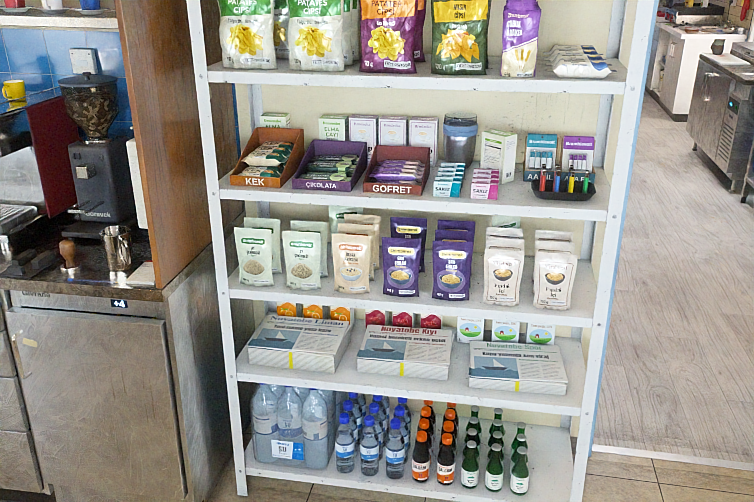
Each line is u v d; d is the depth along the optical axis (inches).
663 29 334.45
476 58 69.50
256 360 89.65
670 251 172.30
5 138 81.01
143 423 82.58
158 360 78.57
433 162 86.17
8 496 95.39
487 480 89.47
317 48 71.80
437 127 85.20
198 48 72.64
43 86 95.38
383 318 95.31
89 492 90.52
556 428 101.60
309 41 71.90
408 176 77.71
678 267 163.72
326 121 86.57
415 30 77.36
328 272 87.76
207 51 82.11
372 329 93.44
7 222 83.45
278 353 88.50
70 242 78.18
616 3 79.03
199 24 71.65
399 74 71.42
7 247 84.19
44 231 90.14
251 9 71.70
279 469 93.73
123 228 80.00
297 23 71.24
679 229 185.65
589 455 102.89
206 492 90.76
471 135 82.69
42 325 79.50
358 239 80.10
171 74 73.66
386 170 79.55
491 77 69.51
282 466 94.27
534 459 95.48
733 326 138.41
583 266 89.25
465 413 104.22
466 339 94.39
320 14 70.55
